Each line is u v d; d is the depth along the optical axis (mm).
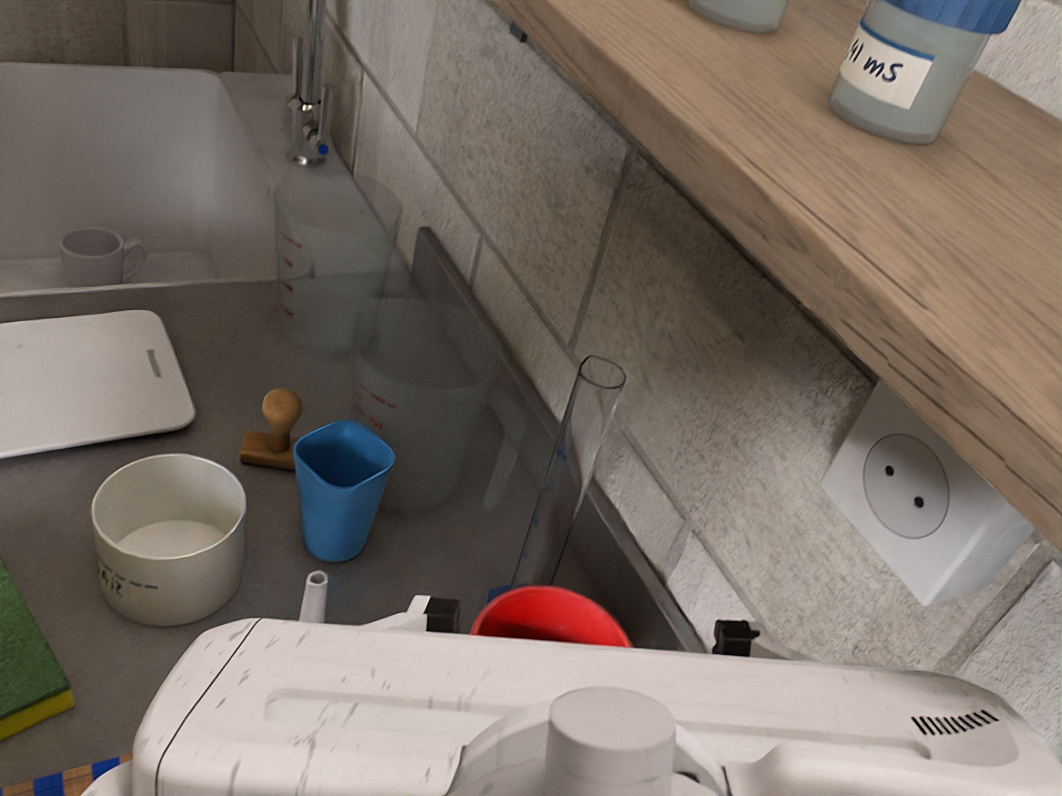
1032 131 375
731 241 611
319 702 210
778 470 590
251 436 800
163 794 180
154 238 1535
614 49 341
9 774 566
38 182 1404
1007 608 461
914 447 436
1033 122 385
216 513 722
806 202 274
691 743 183
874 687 228
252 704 202
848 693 224
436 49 981
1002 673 463
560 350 827
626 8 384
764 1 441
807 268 264
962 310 243
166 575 628
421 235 1034
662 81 326
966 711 217
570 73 363
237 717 196
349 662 225
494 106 879
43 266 1469
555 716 136
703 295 636
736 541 636
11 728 577
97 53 1758
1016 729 202
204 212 1537
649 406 711
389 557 754
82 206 1454
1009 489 215
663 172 667
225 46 1847
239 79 1414
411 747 189
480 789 151
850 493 476
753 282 589
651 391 706
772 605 611
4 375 791
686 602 700
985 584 457
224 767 180
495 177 895
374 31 1145
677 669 231
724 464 638
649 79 325
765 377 590
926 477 432
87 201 1452
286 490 785
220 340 914
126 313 886
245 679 213
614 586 752
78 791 563
